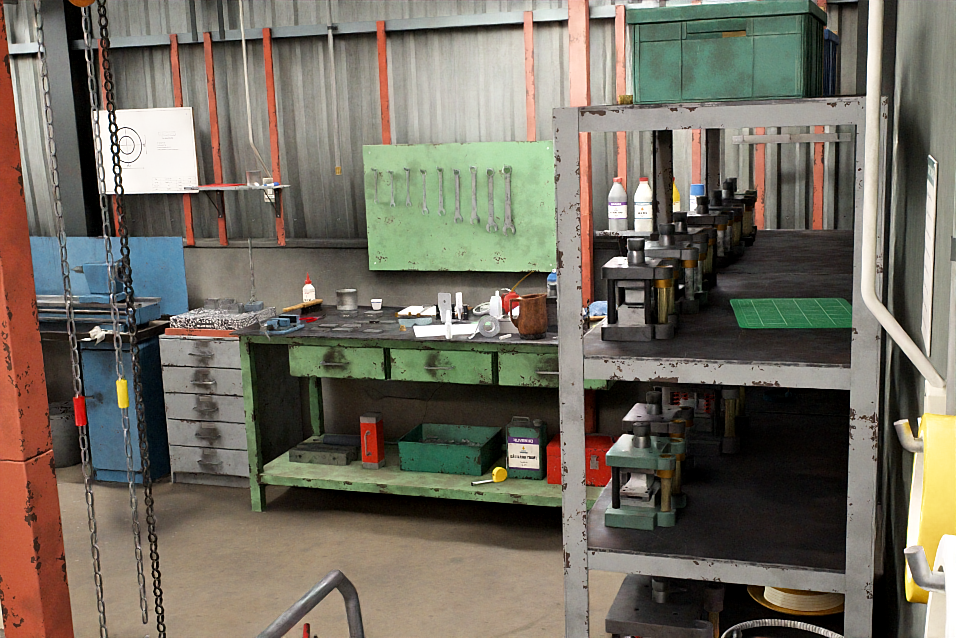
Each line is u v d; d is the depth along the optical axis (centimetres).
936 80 182.0
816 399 336.8
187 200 601.0
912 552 43.1
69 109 602.2
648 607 249.4
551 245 540.3
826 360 211.8
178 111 590.3
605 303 520.8
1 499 176.6
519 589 432.8
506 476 503.3
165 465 589.2
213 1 588.7
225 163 605.5
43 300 602.6
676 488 251.7
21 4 625.4
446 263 559.1
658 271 233.6
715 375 216.3
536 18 525.8
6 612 180.8
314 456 537.1
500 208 544.9
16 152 170.6
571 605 234.5
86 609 429.5
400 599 427.9
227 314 562.2
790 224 521.5
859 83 476.3
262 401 558.5
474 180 543.5
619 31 513.0
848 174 507.7
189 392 558.4
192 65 599.0
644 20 217.6
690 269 261.6
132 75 611.7
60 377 652.2
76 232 615.7
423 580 444.3
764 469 275.5
